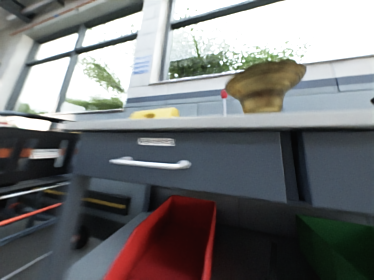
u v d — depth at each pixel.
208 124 0.215
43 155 0.537
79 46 1.516
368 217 0.436
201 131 0.238
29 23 1.815
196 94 0.746
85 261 0.347
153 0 1.092
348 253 0.377
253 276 0.321
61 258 0.287
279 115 0.187
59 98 1.331
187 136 0.242
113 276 0.266
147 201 0.622
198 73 5.398
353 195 0.159
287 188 0.199
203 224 0.504
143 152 0.261
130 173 0.258
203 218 0.509
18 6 1.697
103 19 1.488
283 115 0.185
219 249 0.402
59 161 0.942
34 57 1.841
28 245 0.650
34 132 0.513
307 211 0.483
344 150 0.172
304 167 0.184
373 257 0.361
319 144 0.181
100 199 0.731
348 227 0.389
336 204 0.161
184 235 0.457
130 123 0.264
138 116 0.458
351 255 0.374
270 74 0.264
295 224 0.484
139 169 0.254
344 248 0.381
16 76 1.710
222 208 0.566
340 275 0.266
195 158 0.227
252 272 0.331
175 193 0.642
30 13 1.719
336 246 0.387
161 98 0.812
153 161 0.250
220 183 0.206
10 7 1.602
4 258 0.574
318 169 0.175
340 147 0.173
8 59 1.711
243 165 0.202
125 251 0.298
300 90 0.592
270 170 0.190
